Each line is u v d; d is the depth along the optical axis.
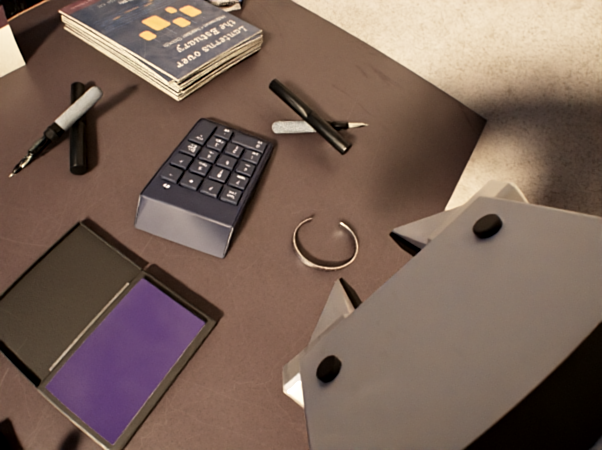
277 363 0.241
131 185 0.285
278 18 0.475
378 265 0.302
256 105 0.370
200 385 0.221
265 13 0.475
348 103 0.409
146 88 0.346
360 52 0.477
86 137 0.298
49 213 0.254
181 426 0.206
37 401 0.189
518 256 0.053
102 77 0.340
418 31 0.461
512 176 0.528
